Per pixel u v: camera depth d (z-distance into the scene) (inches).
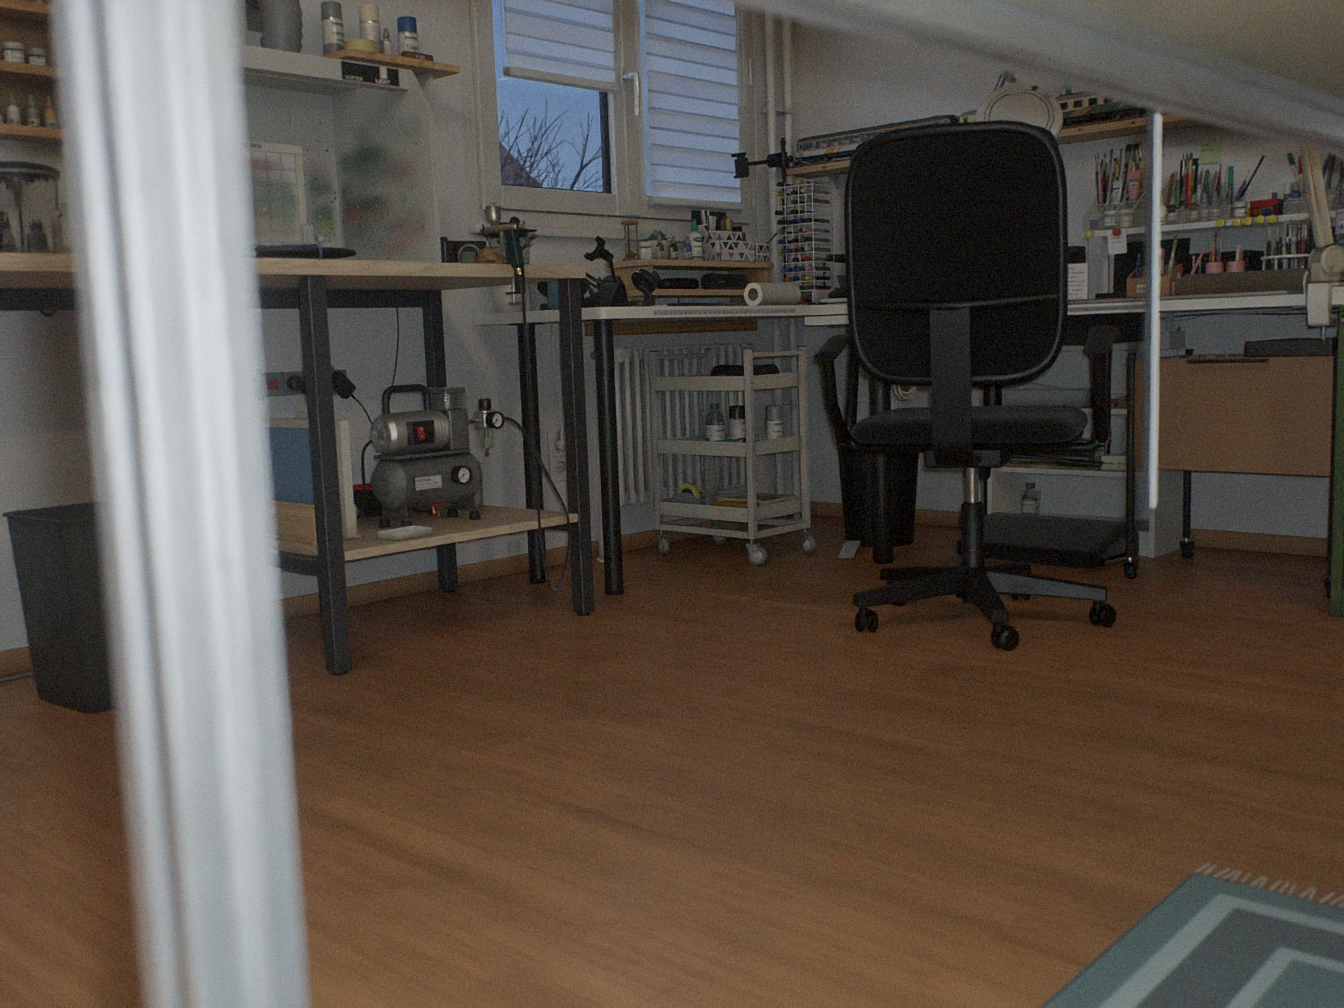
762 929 59.52
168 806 16.58
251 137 121.10
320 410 105.68
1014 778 78.27
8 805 79.77
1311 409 123.27
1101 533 146.31
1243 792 74.62
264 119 121.94
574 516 126.92
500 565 152.20
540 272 121.21
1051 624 118.29
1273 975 53.33
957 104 170.95
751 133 180.94
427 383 141.21
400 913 62.56
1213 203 143.93
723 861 67.40
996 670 103.08
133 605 16.72
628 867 67.07
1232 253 144.05
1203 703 92.23
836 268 186.91
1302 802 72.76
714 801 76.17
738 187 176.78
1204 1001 51.49
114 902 64.98
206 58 15.98
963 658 107.20
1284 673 99.27
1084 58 32.86
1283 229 145.66
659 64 164.64
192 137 16.09
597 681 104.01
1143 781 76.98
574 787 79.41
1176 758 80.83
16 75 109.08
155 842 17.14
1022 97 142.15
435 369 140.20
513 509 132.10
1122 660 104.78
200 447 16.61
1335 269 114.21
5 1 106.83
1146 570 142.46
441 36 142.10
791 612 127.32
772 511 156.48
